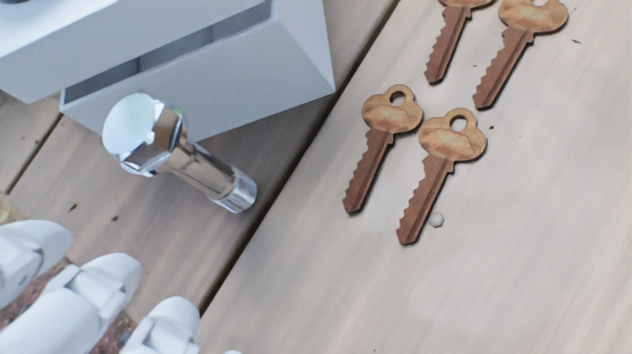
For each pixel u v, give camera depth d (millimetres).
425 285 186
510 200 185
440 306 181
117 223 257
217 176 204
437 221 191
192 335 132
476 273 180
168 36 188
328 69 231
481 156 195
